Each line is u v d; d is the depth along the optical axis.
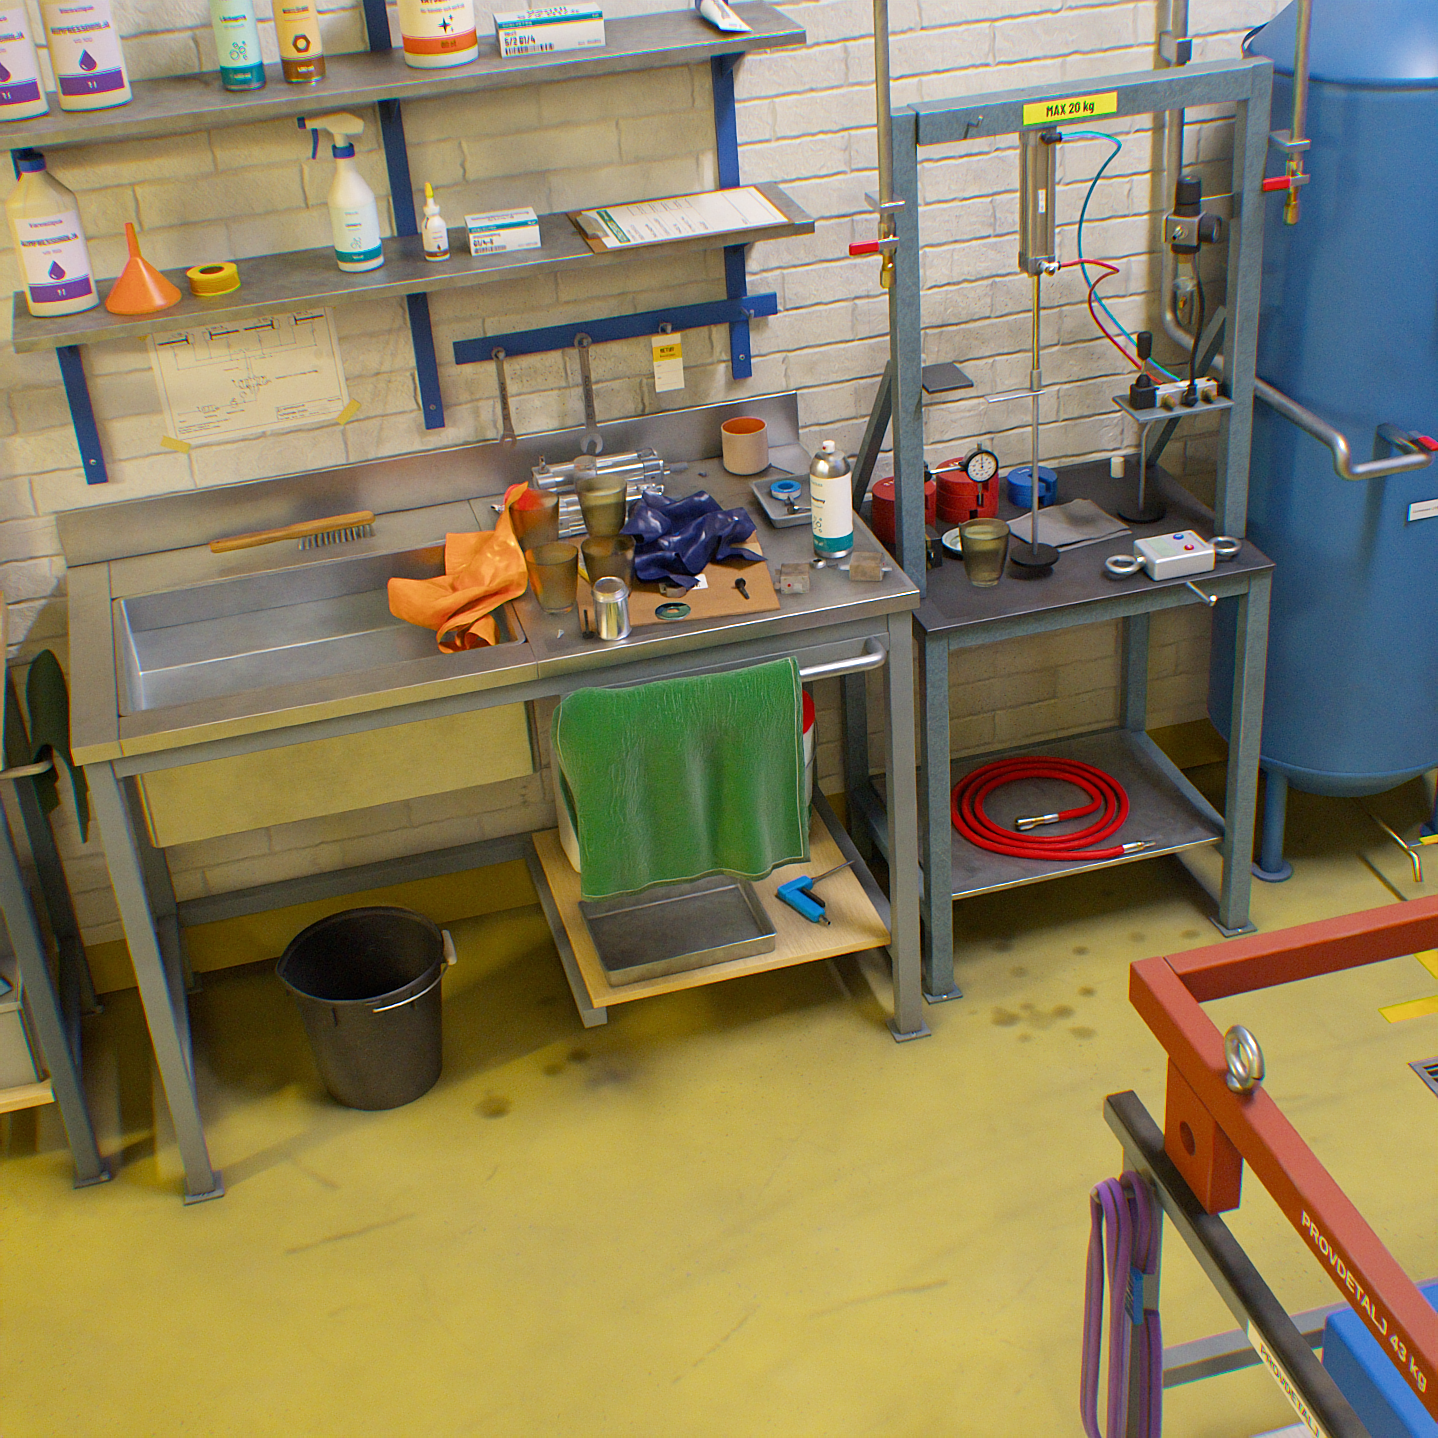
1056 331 3.969
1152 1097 3.644
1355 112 3.384
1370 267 3.492
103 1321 3.362
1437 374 3.572
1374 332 3.542
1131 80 3.287
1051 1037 3.799
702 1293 3.326
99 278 3.476
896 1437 3.060
